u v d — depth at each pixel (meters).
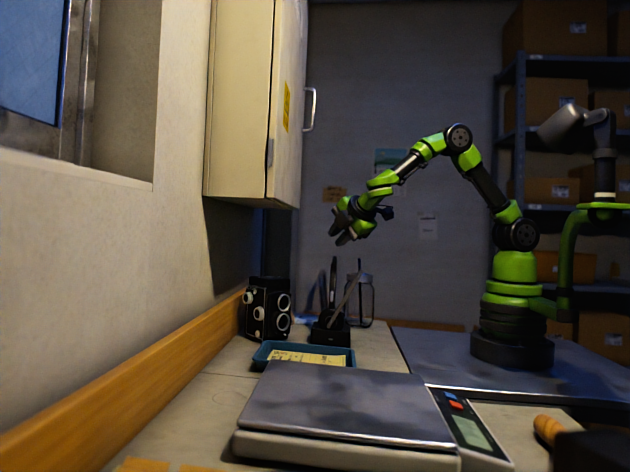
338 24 2.816
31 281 0.397
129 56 0.651
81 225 0.469
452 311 2.629
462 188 2.649
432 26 2.719
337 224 1.038
